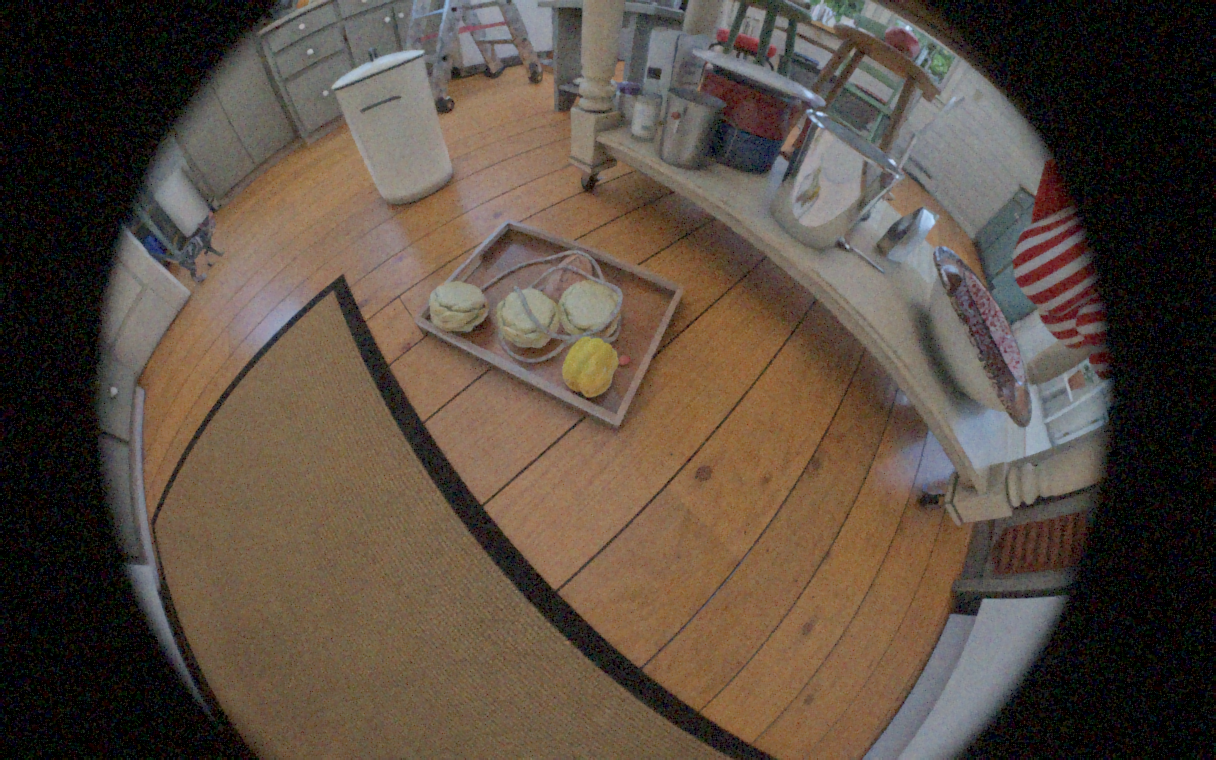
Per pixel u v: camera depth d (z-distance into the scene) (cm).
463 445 46.7
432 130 56.7
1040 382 25.1
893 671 32.2
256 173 87.2
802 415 53.4
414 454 44.8
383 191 64.2
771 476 48.5
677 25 55.2
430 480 43.5
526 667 34.2
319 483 40.6
